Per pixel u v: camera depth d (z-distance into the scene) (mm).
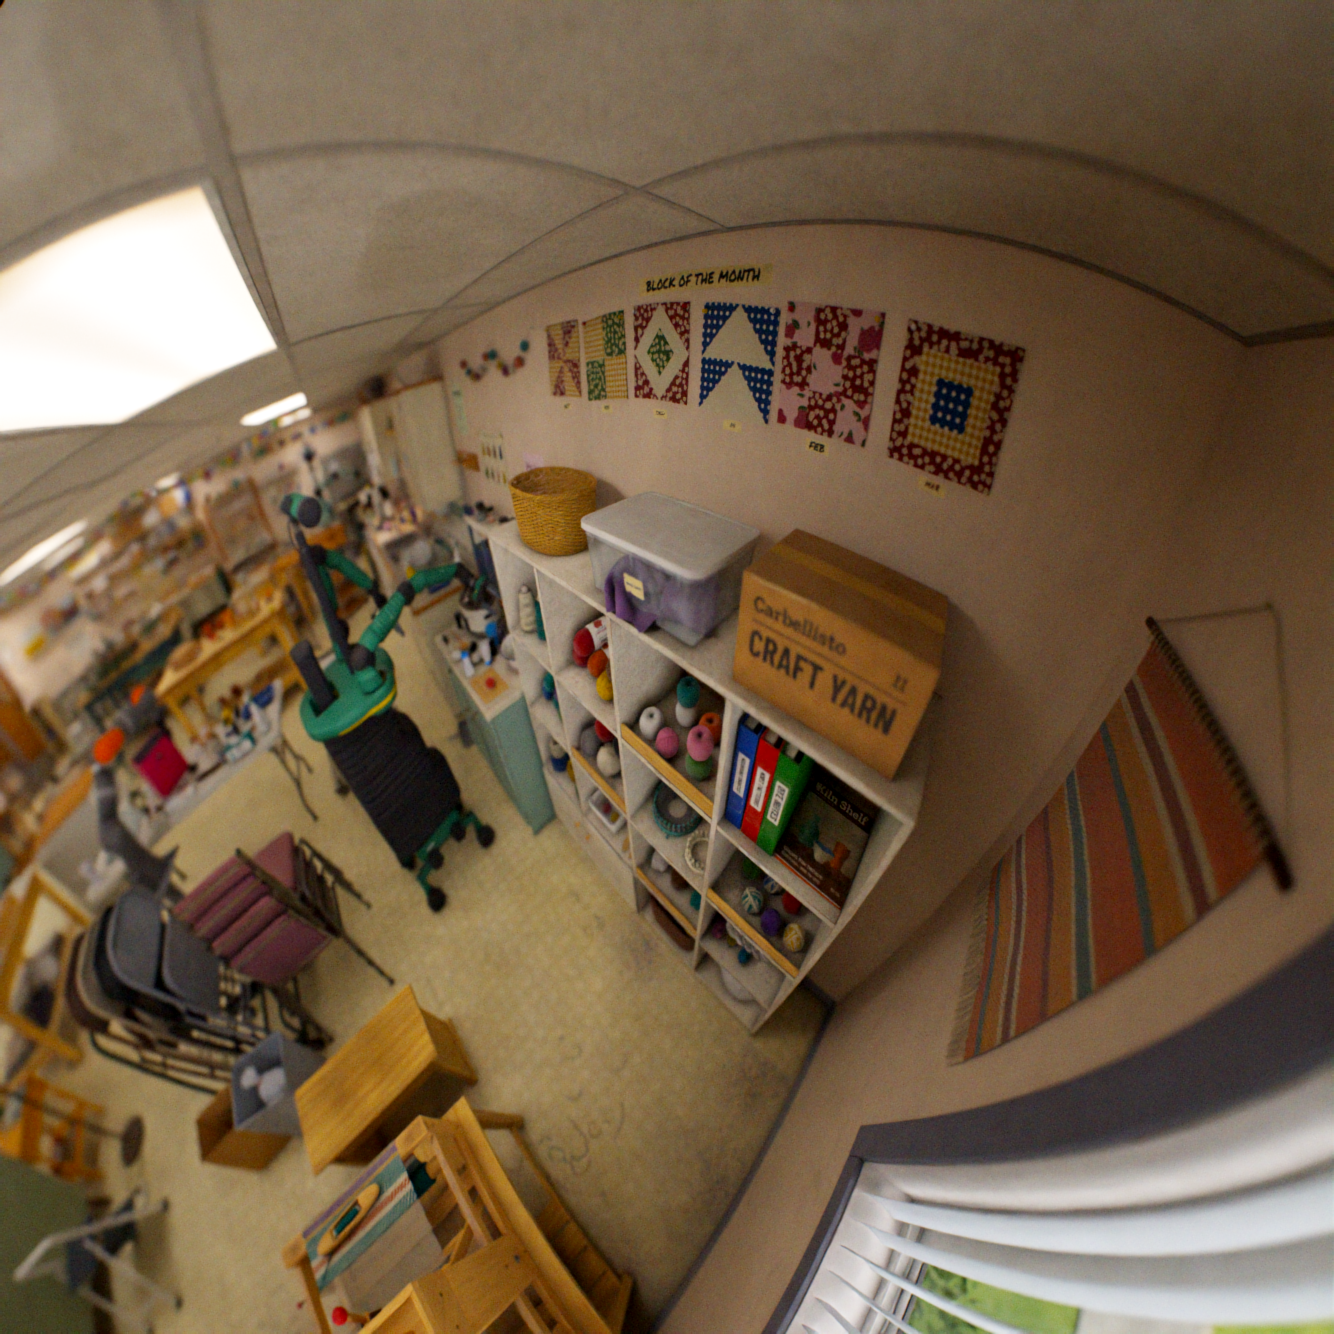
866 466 679
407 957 1682
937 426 547
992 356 430
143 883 920
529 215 502
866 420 636
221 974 1030
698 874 1269
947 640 690
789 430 763
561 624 1313
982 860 772
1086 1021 252
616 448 1167
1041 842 514
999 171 208
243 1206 634
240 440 3070
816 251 548
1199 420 219
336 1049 1279
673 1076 1449
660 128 292
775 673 674
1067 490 422
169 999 611
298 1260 361
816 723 653
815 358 650
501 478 1842
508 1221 690
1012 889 554
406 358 2272
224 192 130
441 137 234
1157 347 234
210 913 758
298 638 3256
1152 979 185
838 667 577
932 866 915
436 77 156
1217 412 192
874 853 719
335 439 5059
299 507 885
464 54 144
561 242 674
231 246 202
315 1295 339
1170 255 136
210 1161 559
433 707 3028
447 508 2700
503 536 1292
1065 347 341
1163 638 298
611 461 1209
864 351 579
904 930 1079
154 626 2944
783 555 679
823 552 701
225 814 2032
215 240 177
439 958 1712
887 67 151
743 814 934
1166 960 176
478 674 1888
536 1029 1549
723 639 852
